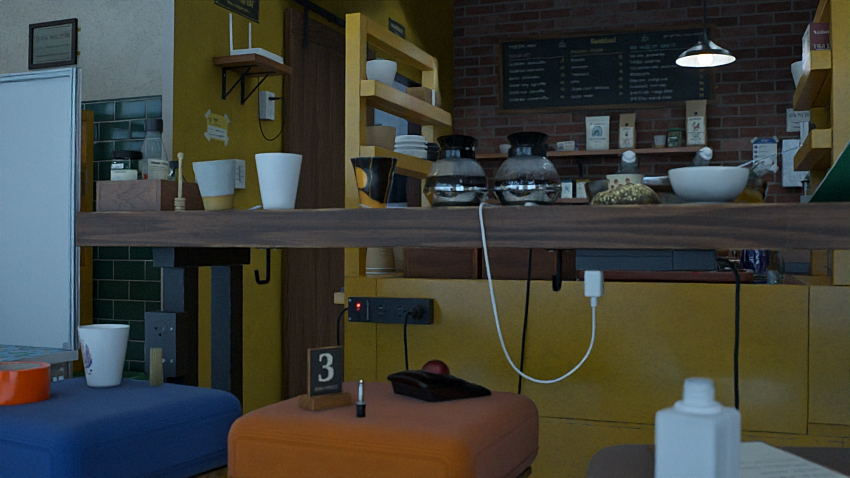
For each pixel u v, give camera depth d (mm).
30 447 1117
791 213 1153
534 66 6011
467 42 6196
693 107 5516
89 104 3281
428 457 1080
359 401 1180
